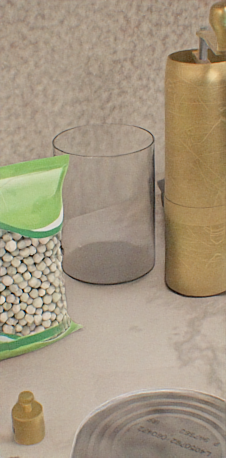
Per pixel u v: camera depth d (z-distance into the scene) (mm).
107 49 680
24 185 481
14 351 511
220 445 287
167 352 517
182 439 291
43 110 666
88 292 593
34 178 486
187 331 539
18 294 497
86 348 524
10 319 500
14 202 472
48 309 513
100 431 297
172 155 540
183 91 513
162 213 723
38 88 656
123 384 486
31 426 431
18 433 435
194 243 559
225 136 526
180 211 552
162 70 721
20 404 441
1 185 477
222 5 428
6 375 499
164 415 304
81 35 660
